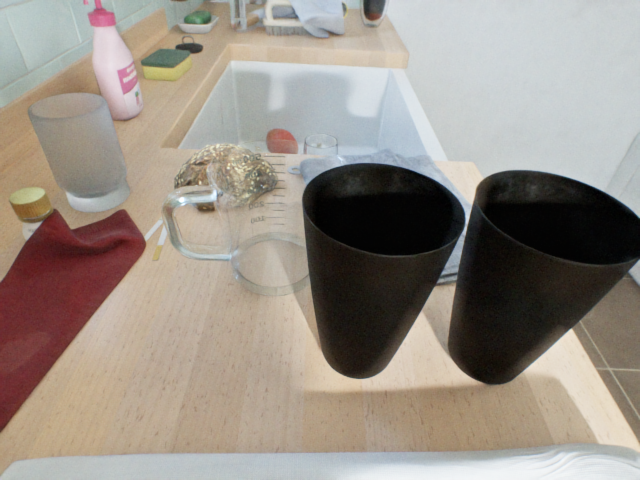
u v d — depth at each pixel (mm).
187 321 334
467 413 282
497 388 298
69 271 369
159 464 228
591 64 1501
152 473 223
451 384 299
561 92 1568
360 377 290
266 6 1023
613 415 286
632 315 1560
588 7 1384
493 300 237
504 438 270
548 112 1619
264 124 1109
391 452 246
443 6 1389
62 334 316
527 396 294
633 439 273
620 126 1651
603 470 226
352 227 287
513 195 273
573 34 1438
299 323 337
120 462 232
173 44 960
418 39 1456
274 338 324
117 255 386
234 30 1089
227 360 307
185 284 365
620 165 1754
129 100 611
